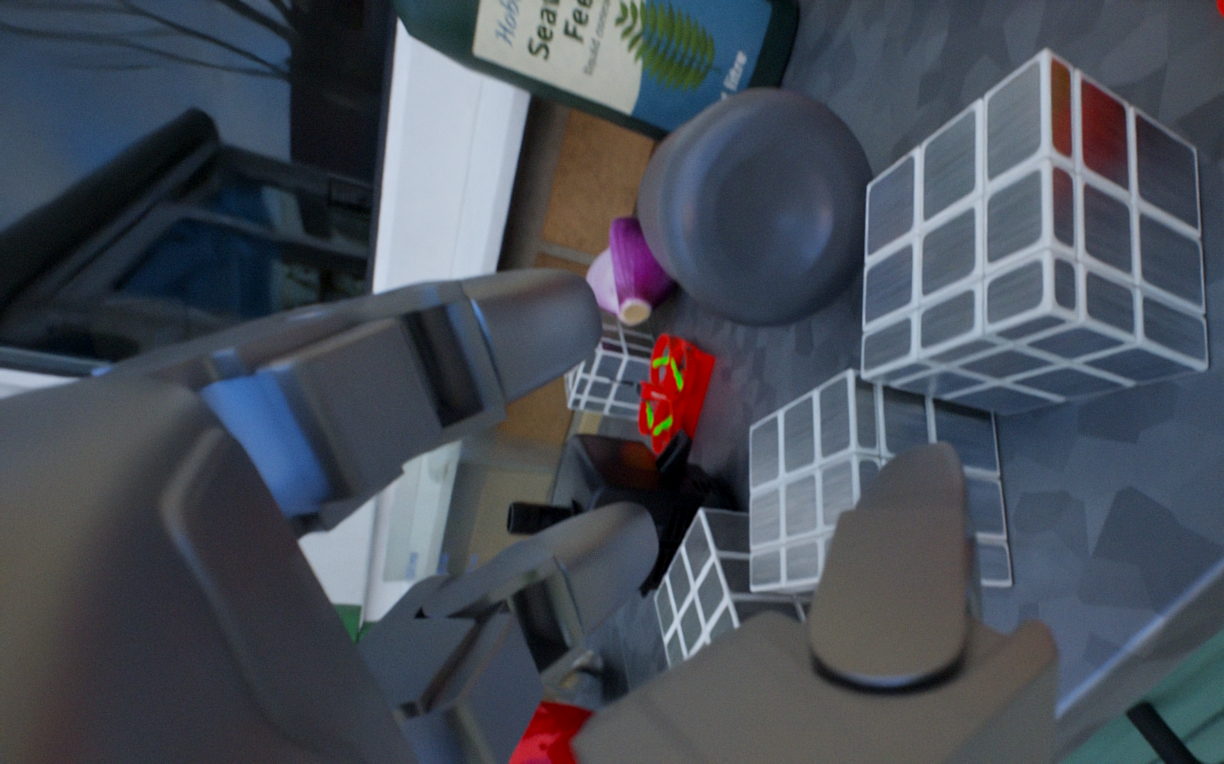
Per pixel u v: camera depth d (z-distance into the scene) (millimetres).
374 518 682
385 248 531
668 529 324
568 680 461
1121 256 135
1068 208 128
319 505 86
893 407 180
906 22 267
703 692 53
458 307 110
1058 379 161
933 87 247
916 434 182
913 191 161
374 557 715
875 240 172
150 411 53
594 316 134
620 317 449
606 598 145
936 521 70
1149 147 145
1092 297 128
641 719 51
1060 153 128
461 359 113
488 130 453
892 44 274
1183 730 295
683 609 254
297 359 78
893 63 272
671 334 474
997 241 135
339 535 664
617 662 489
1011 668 50
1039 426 186
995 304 133
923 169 159
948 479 80
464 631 115
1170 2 167
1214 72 155
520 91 408
